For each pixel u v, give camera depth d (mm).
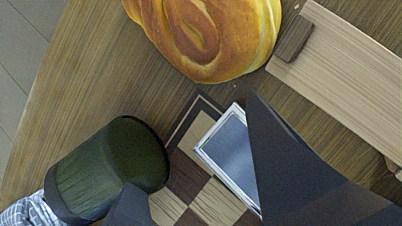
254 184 277
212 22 230
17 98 1536
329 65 211
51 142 391
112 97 339
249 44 230
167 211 331
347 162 252
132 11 270
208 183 307
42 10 1376
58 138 384
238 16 224
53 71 371
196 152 297
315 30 211
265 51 239
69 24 351
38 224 351
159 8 253
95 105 350
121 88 332
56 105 377
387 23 224
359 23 233
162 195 331
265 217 54
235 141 278
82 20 342
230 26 226
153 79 315
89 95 352
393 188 239
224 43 231
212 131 286
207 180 307
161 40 257
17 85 1522
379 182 243
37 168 412
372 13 227
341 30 204
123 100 333
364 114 206
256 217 292
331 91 213
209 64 243
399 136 198
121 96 334
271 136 72
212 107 293
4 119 1613
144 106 324
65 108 371
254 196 279
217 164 289
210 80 252
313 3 209
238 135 277
